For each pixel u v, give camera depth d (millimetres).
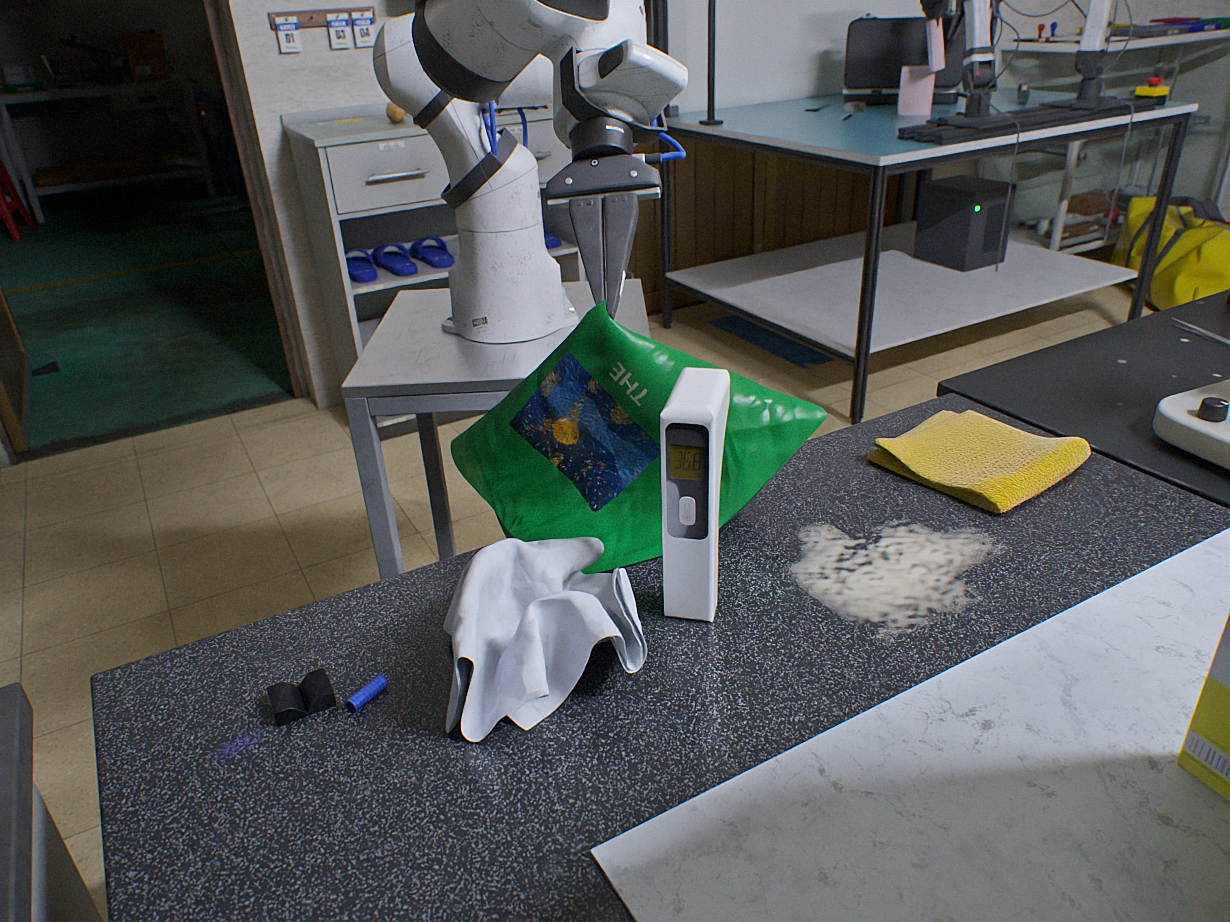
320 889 493
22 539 2387
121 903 491
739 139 2855
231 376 3348
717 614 689
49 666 1921
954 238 3291
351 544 2291
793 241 3974
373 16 2632
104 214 6049
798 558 749
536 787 549
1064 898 464
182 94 5980
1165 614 659
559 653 608
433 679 639
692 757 564
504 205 1109
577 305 1300
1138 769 535
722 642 660
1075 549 742
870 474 867
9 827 541
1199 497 804
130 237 5418
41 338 3835
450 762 570
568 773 557
